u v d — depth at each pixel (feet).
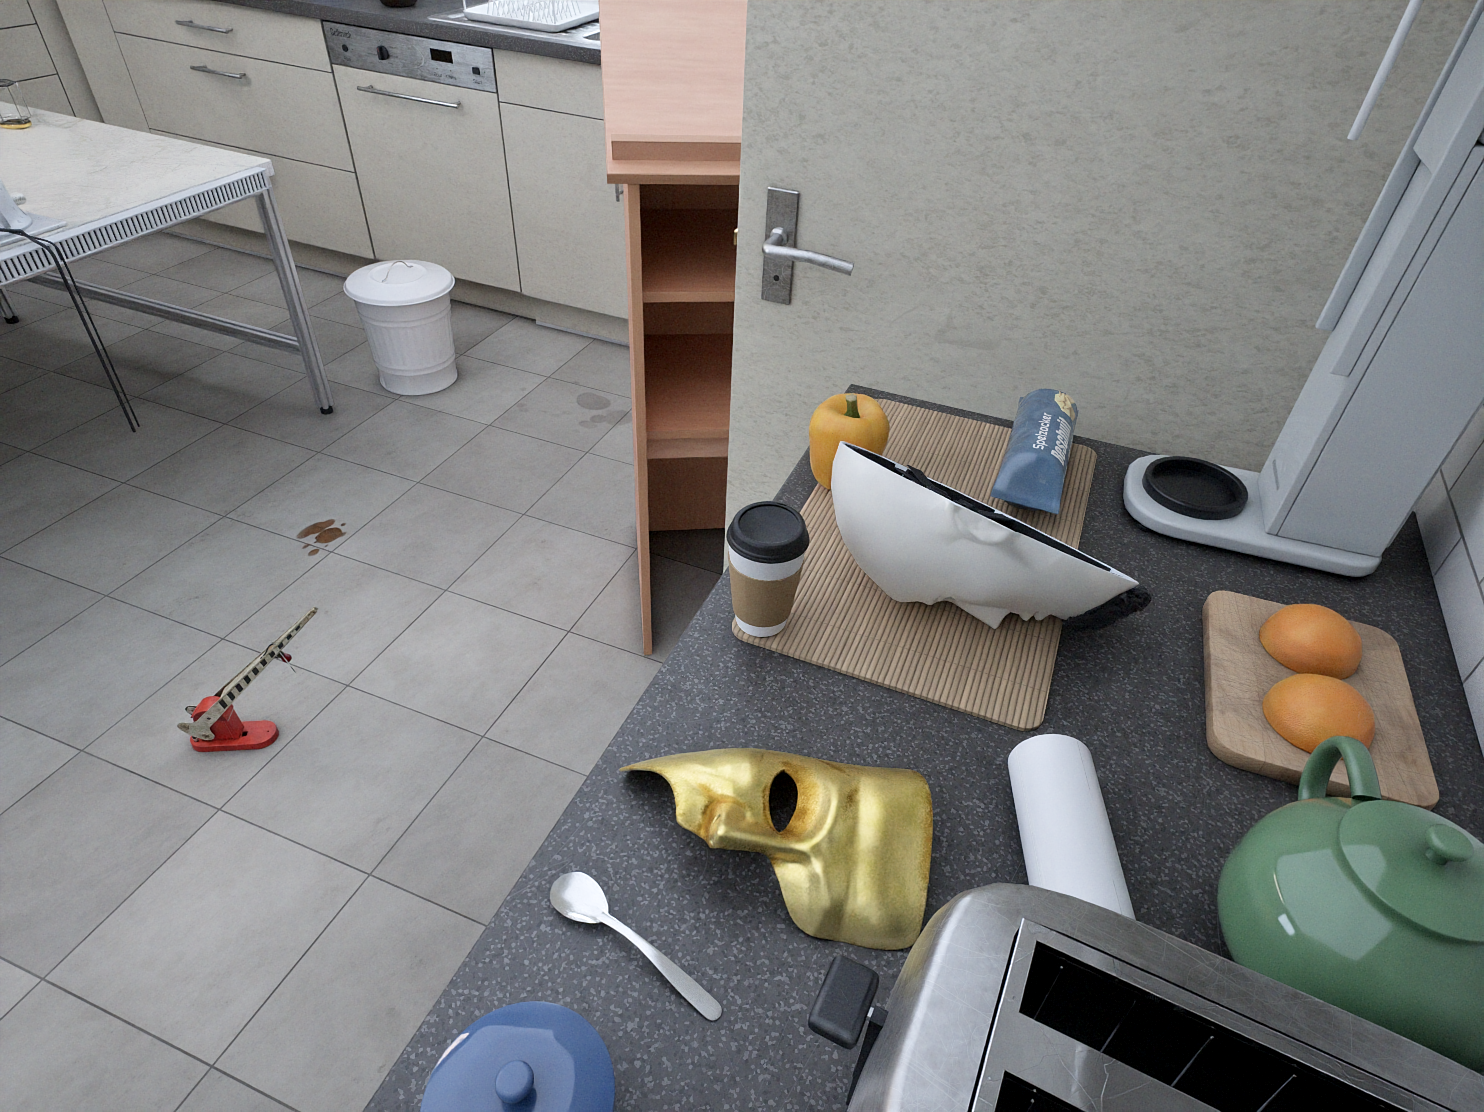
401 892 5.138
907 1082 1.108
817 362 4.245
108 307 10.418
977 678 2.466
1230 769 2.286
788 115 3.655
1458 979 1.531
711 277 5.225
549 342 10.308
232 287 10.981
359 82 9.461
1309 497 2.813
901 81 3.429
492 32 8.502
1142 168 3.297
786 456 4.625
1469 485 2.856
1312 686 2.290
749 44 3.559
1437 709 2.477
